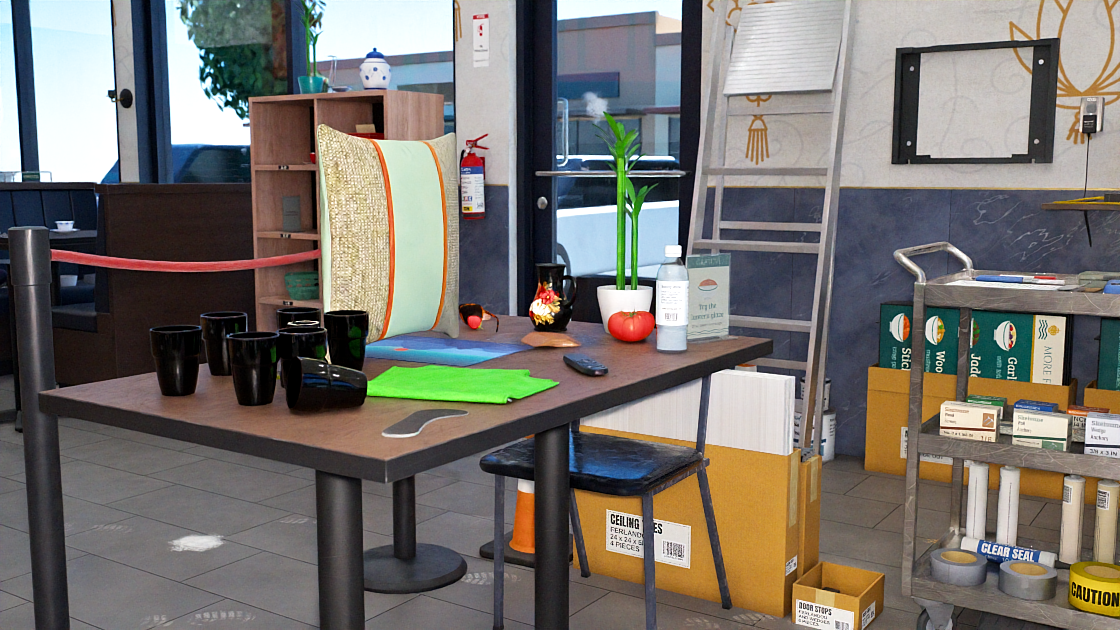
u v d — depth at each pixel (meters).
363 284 2.008
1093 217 3.774
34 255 2.065
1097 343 3.809
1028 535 3.389
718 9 4.278
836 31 4.107
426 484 3.941
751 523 2.772
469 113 5.249
